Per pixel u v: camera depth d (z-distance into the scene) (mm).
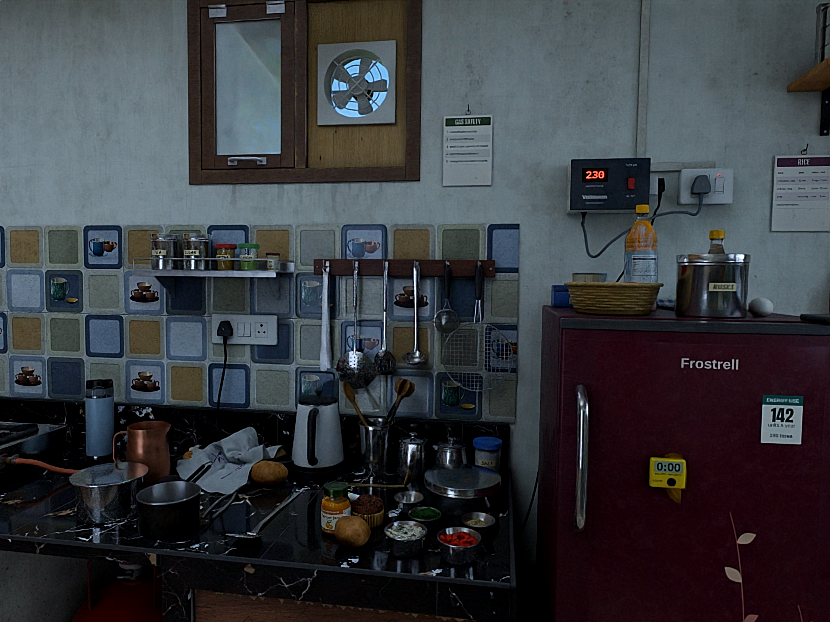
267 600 1193
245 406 1876
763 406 1051
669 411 1078
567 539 1133
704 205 1621
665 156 1631
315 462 1599
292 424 1836
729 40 1589
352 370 1769
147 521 1246
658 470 1071
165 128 1879
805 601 1062
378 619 1155
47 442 1724
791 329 1039
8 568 1393
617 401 1097
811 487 1050
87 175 1934
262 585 1166
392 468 1739
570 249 1688
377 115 1761
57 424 1809
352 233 1788
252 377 1867
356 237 1786
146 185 1900
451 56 1715
